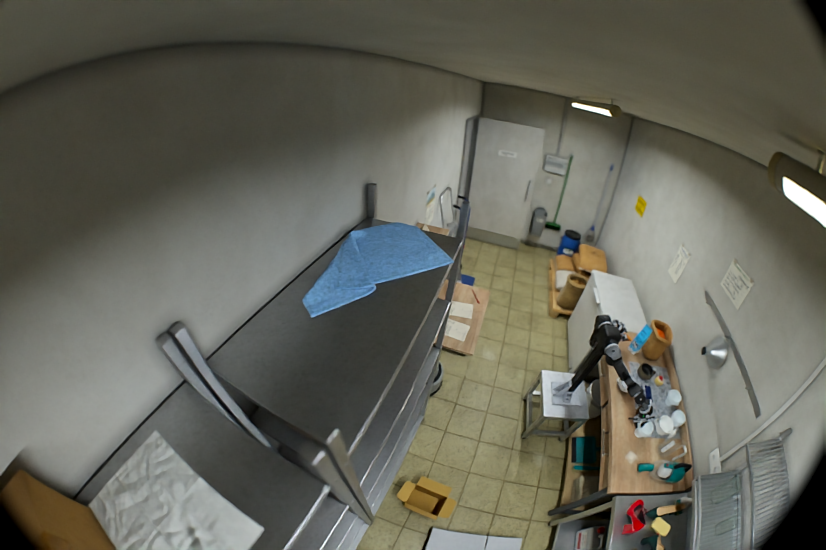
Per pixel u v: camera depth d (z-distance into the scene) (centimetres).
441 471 175.9
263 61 57.9
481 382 249.9
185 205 51.1
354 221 126.4
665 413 115.9
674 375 134.1
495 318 324.5
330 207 106.0
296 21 38.7
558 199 416.2
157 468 33.6
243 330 72.4
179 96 41.7
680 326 150.0
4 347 12.7
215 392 61.9
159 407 47.7
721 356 90.3
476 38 52.6
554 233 444.7
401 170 162.8
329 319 79.2
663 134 217.7
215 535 26.1
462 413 222.0
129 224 39.2
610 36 25.9
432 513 145.1
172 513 26.5
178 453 38.6
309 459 33.0
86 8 8.4
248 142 63.1
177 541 21.6
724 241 114.5
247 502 34.2
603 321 157.1
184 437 42.3
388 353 70.1
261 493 36.6
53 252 24.3
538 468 169.2
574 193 400.0
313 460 33.0
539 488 153.5
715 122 50.1
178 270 52.4
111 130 30.8
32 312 19.9
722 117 38.2
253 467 41.0
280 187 78.7
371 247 111.5
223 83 50.3
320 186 96.8
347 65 89.5
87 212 30.2
